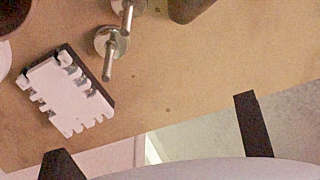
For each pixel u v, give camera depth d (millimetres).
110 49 483
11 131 598
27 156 627
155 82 550
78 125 557
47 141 609
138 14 477
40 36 510
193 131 1598
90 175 962
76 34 509
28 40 513
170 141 1626
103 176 56
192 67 537
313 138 1625
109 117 546
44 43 516
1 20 416
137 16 478
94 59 530
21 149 618
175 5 448
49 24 501
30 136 603
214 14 495
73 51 519
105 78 444
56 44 517
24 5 407
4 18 417
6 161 633
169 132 1600
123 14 439
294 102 1522
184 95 562
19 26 393
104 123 589
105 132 598
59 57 494
